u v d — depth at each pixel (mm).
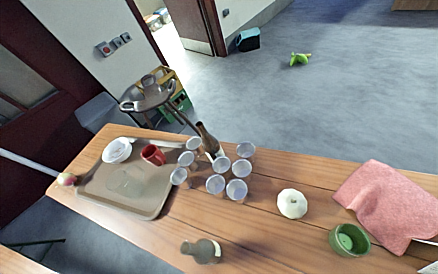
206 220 604
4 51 1396
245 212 587
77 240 1500
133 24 1739
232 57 2784
